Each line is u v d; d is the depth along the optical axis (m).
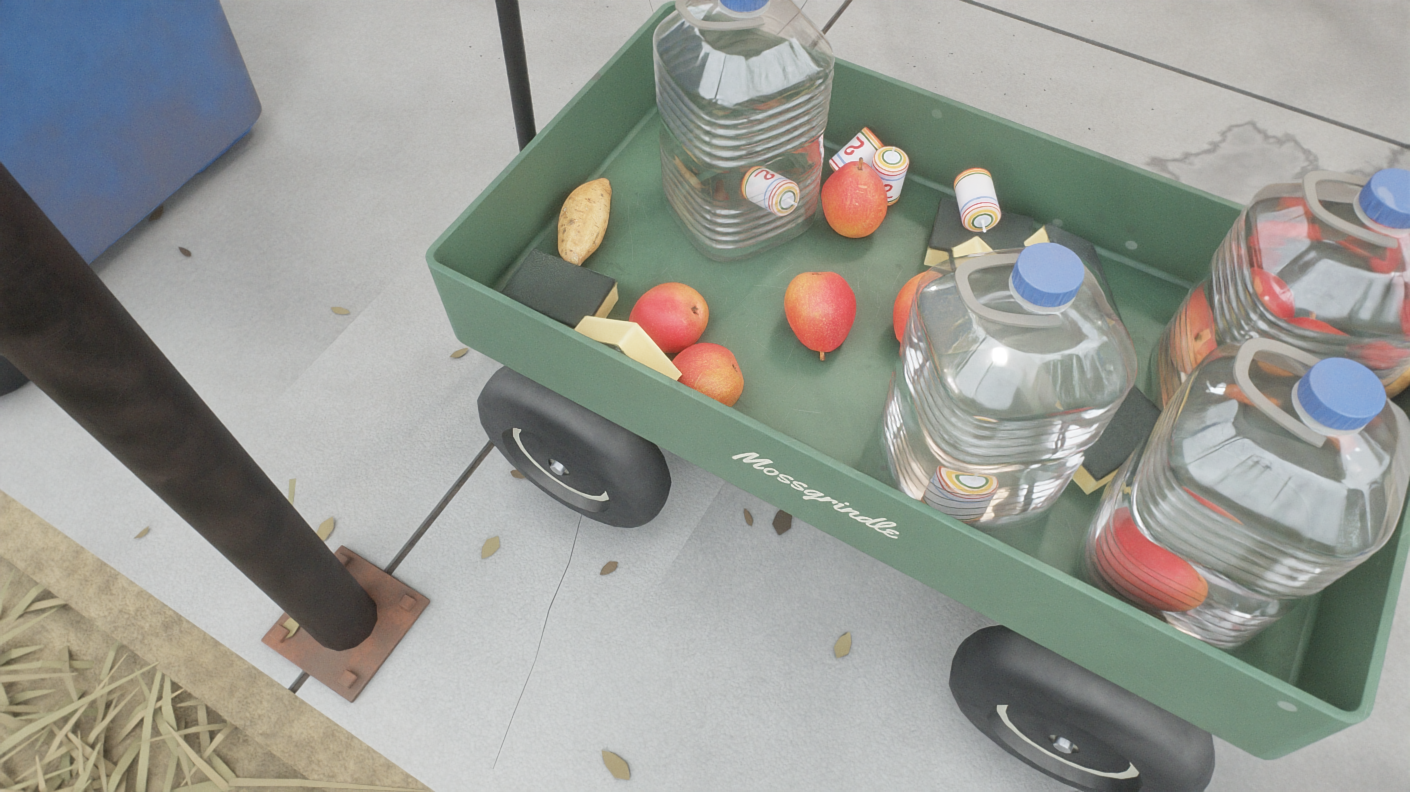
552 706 1.094
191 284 1.429
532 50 1.698
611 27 1.728
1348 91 1.608
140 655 1.133
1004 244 1.034
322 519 1.223
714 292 1.049
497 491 1.239
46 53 1.202
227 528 0.842
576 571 1.180
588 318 0.953
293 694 1.106
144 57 1.322
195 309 1.404
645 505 1.075
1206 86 1.620
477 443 1.278
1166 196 0.976
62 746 1.096
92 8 1.227
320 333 1.378
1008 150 1.036
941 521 0.774
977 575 0.809
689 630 1.138
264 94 1.648
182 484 0.771
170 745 1.097
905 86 1.045
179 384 0.727
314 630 1.064
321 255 1.455
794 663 1.115
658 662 1.119
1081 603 0.754
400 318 1.390
